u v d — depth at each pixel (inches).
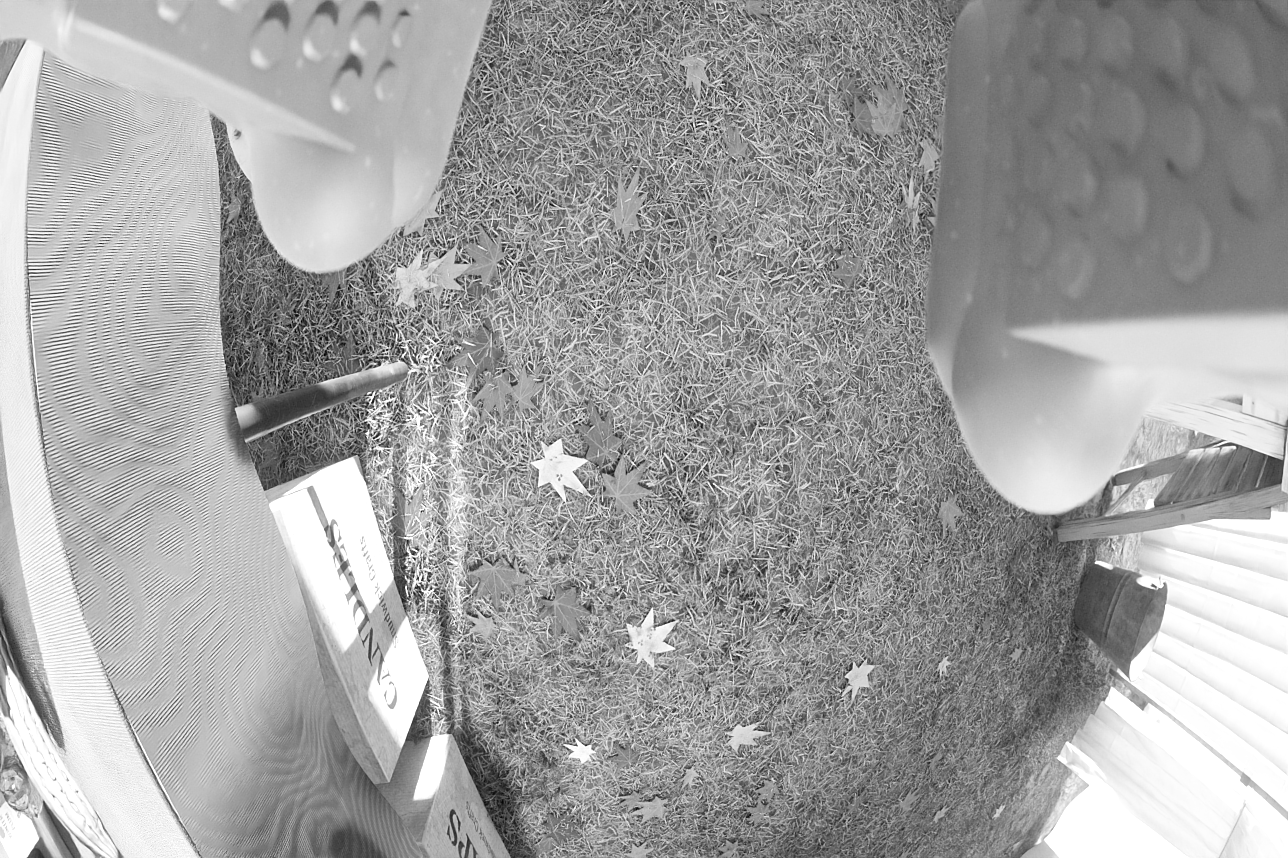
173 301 7.14
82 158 4.01
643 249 30.44
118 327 5.37
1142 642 35.04
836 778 39.67
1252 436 12.60
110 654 4.20
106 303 5.03
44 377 3.34
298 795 8.33
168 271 6.94
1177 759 28.32
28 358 2.99
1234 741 17.75
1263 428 11.38
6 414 2.87
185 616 6.53
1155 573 38.83
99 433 4.79
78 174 3.96
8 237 2.43
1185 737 41.08
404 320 29.09
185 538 7.14
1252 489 13.19
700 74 29.34
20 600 3.25
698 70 29.30
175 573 6.58
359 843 9.97
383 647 27.29
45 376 3.37
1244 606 20.67
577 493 32.17
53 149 3.07
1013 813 48.70
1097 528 32.47
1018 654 41.81
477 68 27.44
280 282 27.28
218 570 7.95
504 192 28.81
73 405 4.10
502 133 28.25
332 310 28.21
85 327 4.45
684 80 29.34
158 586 5.96
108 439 5.04
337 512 25.65
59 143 3.21
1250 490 13.40
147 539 5.91
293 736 8.72
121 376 5.46
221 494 8.59
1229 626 22.55
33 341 3.03
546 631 33.35
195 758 5.49
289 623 9.73
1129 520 28.03
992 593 39.37
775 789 38.57
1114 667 47.59
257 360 27.73
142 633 5.19
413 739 33.02
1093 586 40.82
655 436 32.41
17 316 2.78
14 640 3.20
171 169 7.03
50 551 3.46
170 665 5.70
